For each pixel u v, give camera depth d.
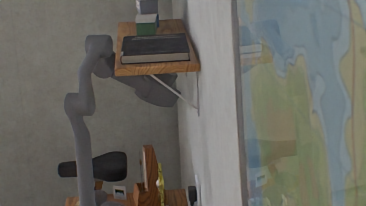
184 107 2.604
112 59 2.220
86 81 2.035
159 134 3.161
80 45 3.024
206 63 1.643
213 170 1.646
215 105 1.505
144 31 2.137
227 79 1.268
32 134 3.119
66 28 2.999
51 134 3.125
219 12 1.322
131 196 2.578
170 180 3.226
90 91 2.031
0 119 3.089
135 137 3.157
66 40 3.014
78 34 3.010
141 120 3.137
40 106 3.086
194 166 2.279
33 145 3.133
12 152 3.135
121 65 1.812
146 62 1.821
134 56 1.818
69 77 3.059
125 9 2.995
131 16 3.005
